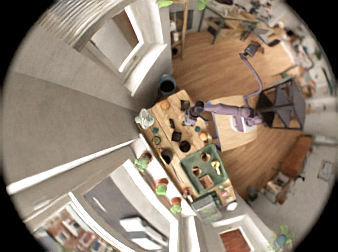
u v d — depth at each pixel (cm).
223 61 161.6
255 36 145.6
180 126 90.8
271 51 144.8
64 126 21.0
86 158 28.4
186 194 87.8
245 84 161.8
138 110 123.4
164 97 131.5
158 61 96.3
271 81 155.2
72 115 26.2
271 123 143.8
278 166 164.8
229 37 144.2
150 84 114.7
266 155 166.3
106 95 56.0
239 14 66.3
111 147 43.2
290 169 110.8
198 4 16.1
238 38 153.0
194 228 68.1
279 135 161.5
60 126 19.3
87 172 32.9
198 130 89.7
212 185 87.0
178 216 84.5
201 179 91.7
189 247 45.9
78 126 27.9
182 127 90.8
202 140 91.7
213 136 170.7
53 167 12.2
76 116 28.3
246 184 171.9
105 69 53.4
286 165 127.9
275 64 148.5
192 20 113.9
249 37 148.9
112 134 49.4
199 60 164.3
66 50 14.7
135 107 110.5
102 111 49.1
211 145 87.7
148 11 37.9
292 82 56.9
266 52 148.1
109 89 55.7
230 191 91.8
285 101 94.7
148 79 102.0
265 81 157.1
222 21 85.1
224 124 91.0
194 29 151.2
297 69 131.4
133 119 94.8
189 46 163.1
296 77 79.3
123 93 73.9
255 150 167.5
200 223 90.1
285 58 137.9
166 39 77.4
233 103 89.4
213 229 78.5
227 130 91.1
